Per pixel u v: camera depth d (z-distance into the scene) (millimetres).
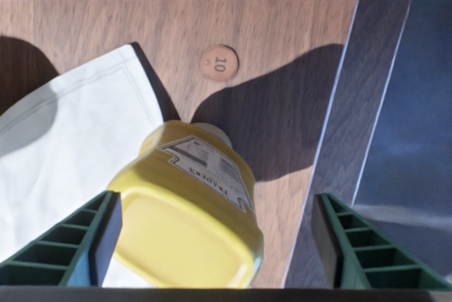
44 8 316
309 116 332
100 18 317
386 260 121
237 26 317
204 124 327
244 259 200
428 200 1321
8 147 333
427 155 1289
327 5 313
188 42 320
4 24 319
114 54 320
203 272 203
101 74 325
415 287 113
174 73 326
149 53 323
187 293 75
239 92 328
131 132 335
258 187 345
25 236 356
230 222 201
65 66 326
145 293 74
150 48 322
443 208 1326
